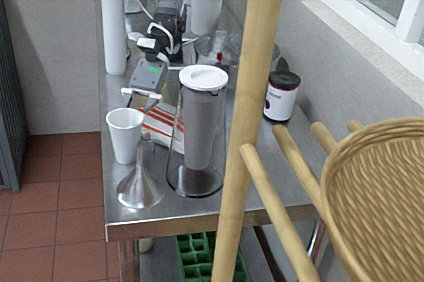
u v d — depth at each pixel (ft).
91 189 6.816
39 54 7.003
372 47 3.368
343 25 3.713
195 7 5.206
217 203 3.020
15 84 7.098
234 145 1.726
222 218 1.978
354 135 1.583
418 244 1.327
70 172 7.099
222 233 2.019
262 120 3.928
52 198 6.592
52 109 7.621
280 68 4.737
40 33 6.812
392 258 1.274
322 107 3.878
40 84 7.304
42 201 6.526
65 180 6.936
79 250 5.849
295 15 4.288
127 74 4.432
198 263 4.820
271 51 1.509
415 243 1.329
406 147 1.715
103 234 6.104
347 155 1.578
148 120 3.676
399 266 1.252
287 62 4.548
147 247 5.032
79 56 7.167
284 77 3.784
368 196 1.488
